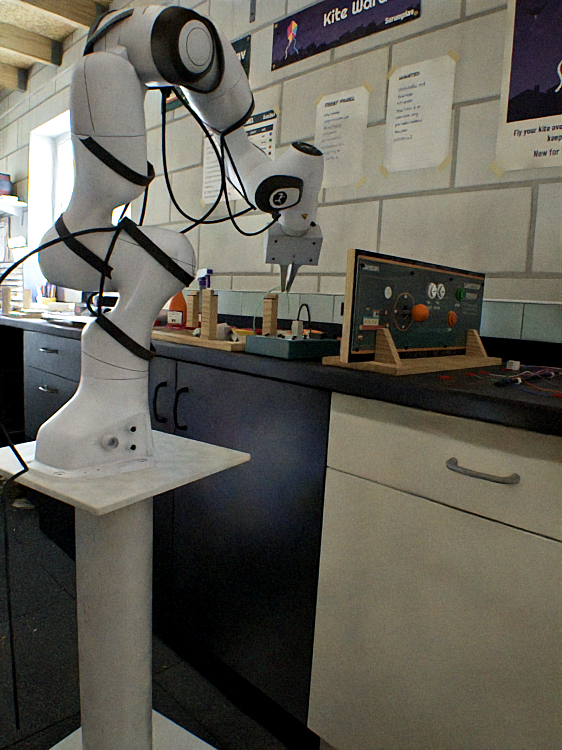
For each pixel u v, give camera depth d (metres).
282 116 1.799
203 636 1.304
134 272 0.809
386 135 1.511
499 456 0.749
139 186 0.780
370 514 0.917
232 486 1.184
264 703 1.229
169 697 1.317
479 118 1.315
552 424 0.676
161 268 0.815
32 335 2.005
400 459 0.868
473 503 0.781
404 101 1.461
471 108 1.328
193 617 1.330
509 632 0.749
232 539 1.196
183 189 2.231
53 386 1.883
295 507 1.047
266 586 1.123
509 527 0.744
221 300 2.077
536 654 0.722
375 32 1.508
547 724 0.713
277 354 1.087
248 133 1.923
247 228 1.959
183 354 1.255
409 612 0.870
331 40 1.624
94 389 0.831
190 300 1.626
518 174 1.257
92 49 0.753
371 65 1.531
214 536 1.244
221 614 1.244
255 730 1.226
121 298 0.819
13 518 2.315
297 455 1.035
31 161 3.471
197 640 1.324
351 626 0.961
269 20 1.817
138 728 0.930
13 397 2.875
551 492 0.700
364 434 0.917
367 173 1.568
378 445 0.898
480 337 1.338
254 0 1.859
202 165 2.132
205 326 1.249
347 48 1.589
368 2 1.518
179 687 1.355
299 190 1.088
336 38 1.610
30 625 1.567
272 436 1.082
